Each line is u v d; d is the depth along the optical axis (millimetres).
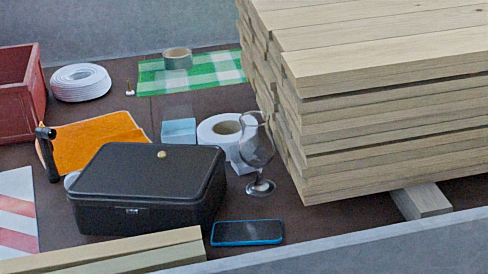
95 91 1948
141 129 1758
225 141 1610
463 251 949
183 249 1236
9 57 1898
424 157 1364
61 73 1991
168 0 2209
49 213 1469
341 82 1229
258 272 862
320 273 896
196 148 1487
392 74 1250
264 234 1363
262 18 1477
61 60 2212
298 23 1442
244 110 1868
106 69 2150
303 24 1436
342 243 882
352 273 912
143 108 1899
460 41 1323
